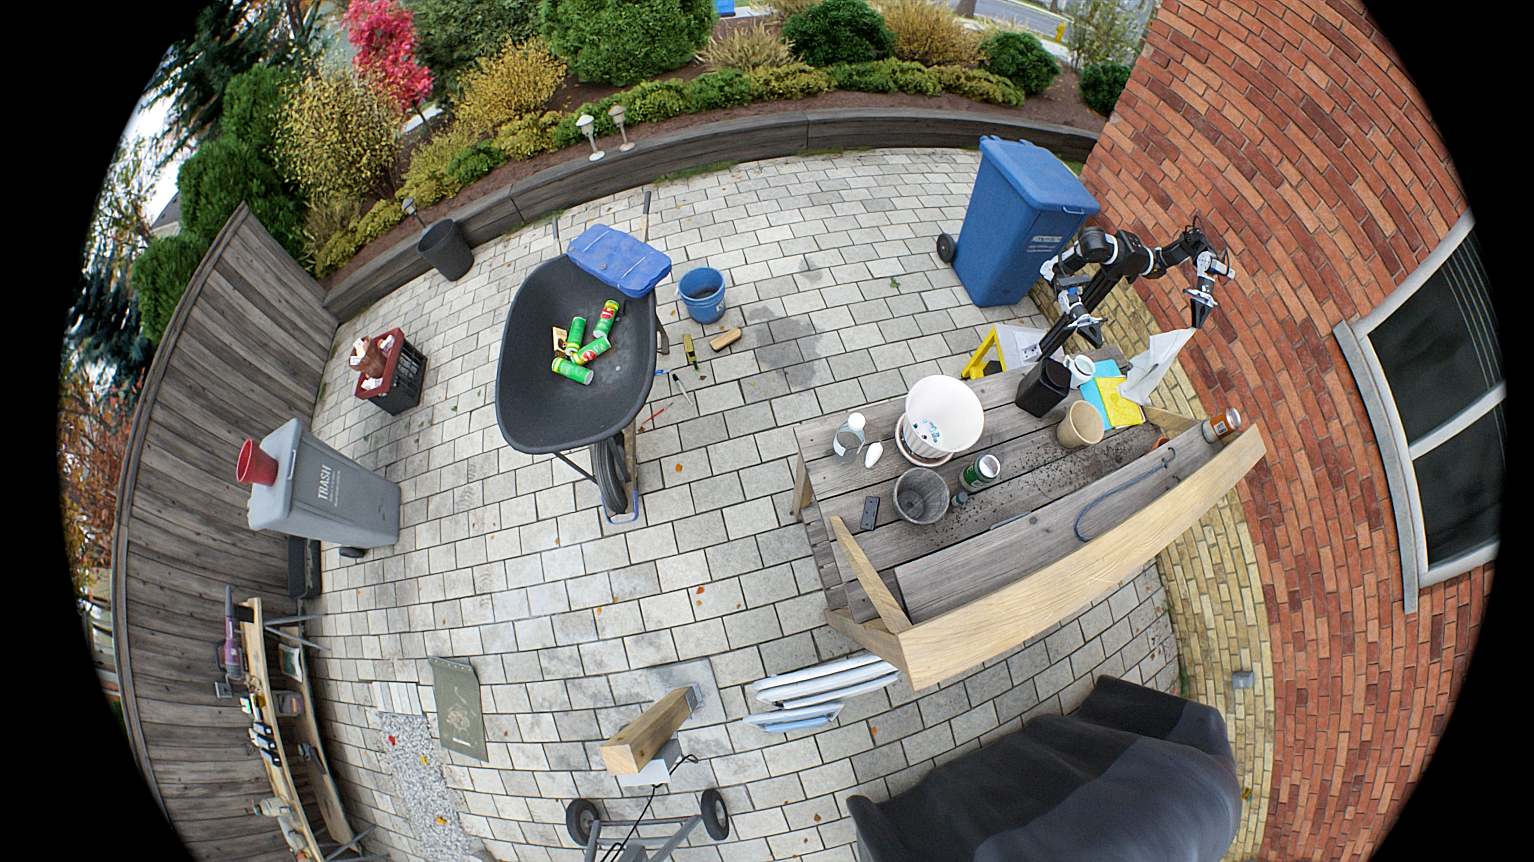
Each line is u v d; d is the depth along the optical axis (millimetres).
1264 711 747
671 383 2122
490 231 2622
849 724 1509
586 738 1448
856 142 2947
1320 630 546
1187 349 1325
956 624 523
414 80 2096
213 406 913
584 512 1861
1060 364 937
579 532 1824
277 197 1558
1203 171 876
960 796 1007
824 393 2095
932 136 2975
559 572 1748
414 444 1996
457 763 1299
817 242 2518
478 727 1400
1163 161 1059
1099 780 749
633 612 1692
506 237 2677
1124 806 565
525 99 2530
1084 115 3427
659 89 2621
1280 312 754
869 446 1020
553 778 1345
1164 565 1648
